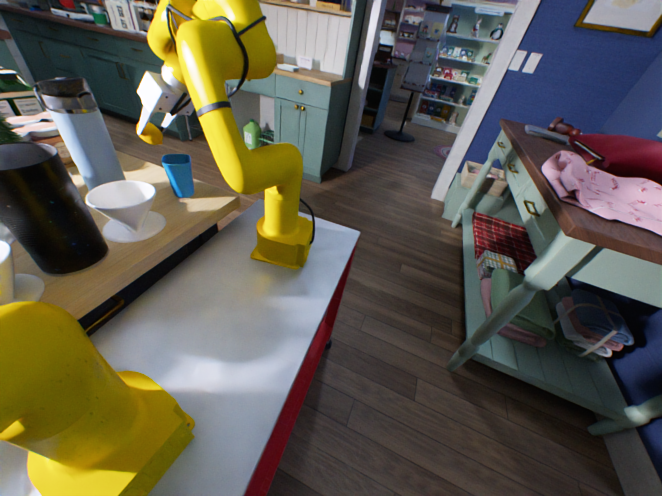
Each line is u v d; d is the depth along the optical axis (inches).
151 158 96.73
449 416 42.75
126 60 99.24
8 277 14.65
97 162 22.47
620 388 44.32
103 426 10.25
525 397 47.00
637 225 27.69
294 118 87.48
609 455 41.65
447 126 194.03
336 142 100.62
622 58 66.23
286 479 34.06
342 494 33.71
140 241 21.37
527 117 79.82
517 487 36.83
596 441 42.98
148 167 30.82
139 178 28.69
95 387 9.39
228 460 13.93
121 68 100.41
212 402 15.88
